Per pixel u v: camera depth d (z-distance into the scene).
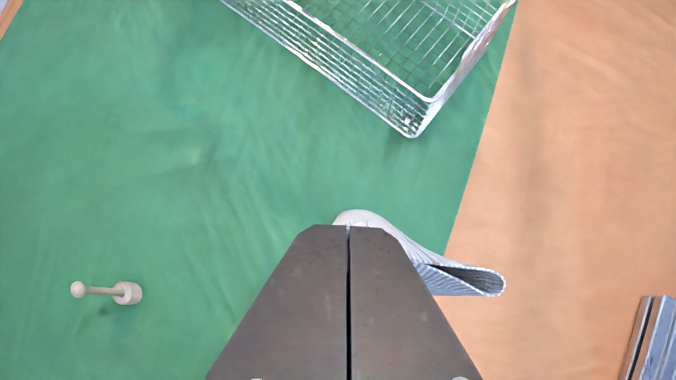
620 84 0.488
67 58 0.481
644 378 0.382
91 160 0.458
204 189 0.454
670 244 0.450
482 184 0.460
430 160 0.463
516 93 0.481
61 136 0.462
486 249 0.447
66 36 0.487
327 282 0.142
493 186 0.460
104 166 0.456
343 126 0.469
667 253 0.448
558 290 0.440
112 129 0.465
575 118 0.477
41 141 0.461
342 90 0.477
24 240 0.438
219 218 0.448
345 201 0.454
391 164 0.462
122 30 0.489
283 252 0.443
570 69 0.489
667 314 0.395
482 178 0.462
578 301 0.437
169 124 0.467
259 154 0.462
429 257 0.184
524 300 0.437
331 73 0.454
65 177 0.453
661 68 0.494
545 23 0.501
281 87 0.476
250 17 0.493
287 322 0.130
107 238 0.441
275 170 0.459
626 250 0.449
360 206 0.453
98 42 0.486
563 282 0.441
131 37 0.487
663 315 0.395
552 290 0.440
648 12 0.511
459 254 0.446
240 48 0.485
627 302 0.437
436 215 0.452
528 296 0.438
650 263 0.446
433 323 0.133
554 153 0.469
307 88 0.477
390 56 0.486
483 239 0.449
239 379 0.115
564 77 0.487
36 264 0.434
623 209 0.458
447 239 0.448
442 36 0.492
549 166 0.466
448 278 0.182
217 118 0.469
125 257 0.438
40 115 0.467
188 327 0.426
